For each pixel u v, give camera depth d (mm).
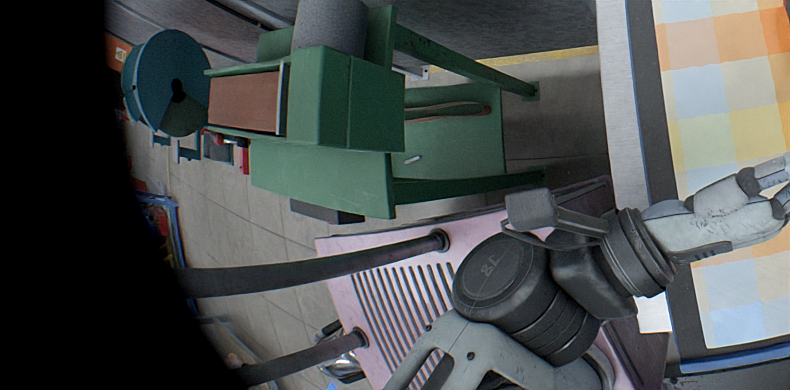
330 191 398
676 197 314
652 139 333
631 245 190
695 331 264
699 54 362
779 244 297
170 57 229
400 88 467
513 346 136
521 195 164
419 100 966
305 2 372
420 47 628
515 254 179
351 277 436
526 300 151
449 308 455
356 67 374
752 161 326
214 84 306
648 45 365
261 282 121
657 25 372
